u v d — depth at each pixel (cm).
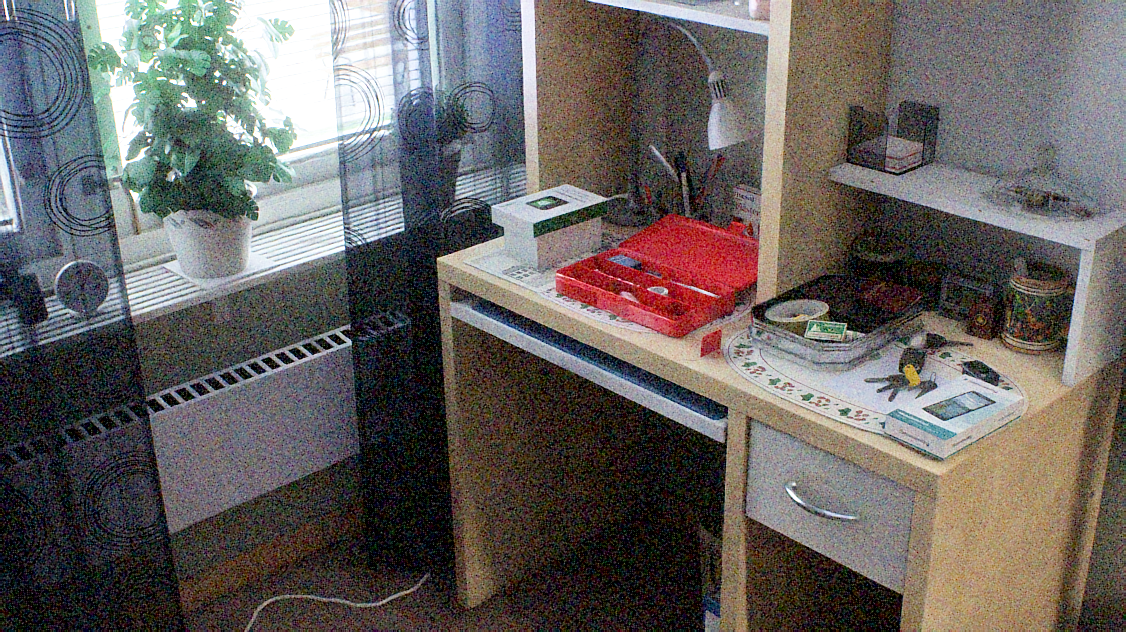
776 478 191.3
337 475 286.4
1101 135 189.8
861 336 200.1
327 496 286.2
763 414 188.6
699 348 202.9
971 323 204.8
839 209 215.1
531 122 241.4
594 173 254.6
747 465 195.6
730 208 249.8
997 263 208.7
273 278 238.1
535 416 263.8
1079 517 206.2
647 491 297.1
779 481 191.0
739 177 245.8
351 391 268.9
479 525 262.0
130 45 209.5
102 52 203.8
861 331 202.0
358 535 292.8
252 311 258.7
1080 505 205.0
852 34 203.2
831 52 200.9
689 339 205.6
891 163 206.3
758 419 189.6
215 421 248.4
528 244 231.7
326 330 272.6
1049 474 192.9
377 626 263.5
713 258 225.4
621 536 290.8
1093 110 189.6
